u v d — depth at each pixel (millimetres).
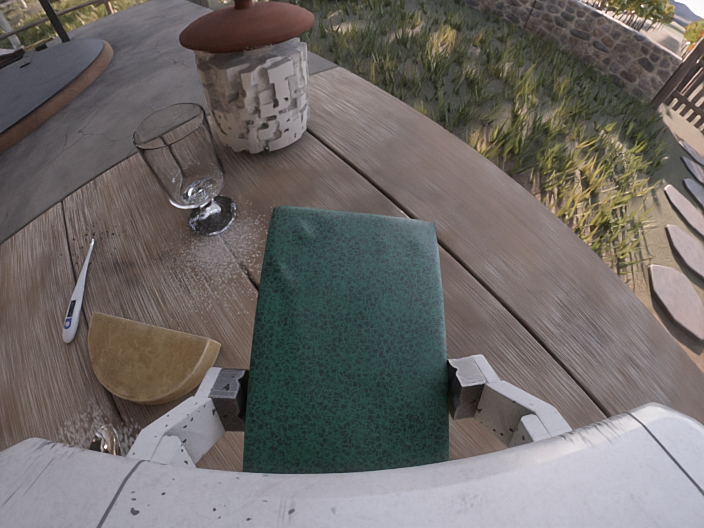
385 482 51
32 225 289
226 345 244
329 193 336
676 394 233
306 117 360
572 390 239
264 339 93
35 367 206
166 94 444
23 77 470
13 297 237
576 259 318
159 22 697
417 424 89
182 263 280
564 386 241
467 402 90
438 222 326
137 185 329
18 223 289
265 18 228
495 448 213
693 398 230
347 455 82
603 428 55
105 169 345
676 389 236
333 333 97
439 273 114
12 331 219
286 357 92
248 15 227
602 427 55
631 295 298
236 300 265
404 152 382
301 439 82
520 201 356
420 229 120
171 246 288
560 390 239
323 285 104
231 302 264
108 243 284
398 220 120
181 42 226
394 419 89
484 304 280
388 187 347
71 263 271
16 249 268
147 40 609
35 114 394
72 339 223
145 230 296
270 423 82
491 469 51
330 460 80
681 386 238
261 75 268
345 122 408
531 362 252
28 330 222
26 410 184
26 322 226
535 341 263
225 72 250
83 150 365
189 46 221
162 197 321
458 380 90
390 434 87
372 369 94
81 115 419
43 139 384
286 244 108
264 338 93
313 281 104
